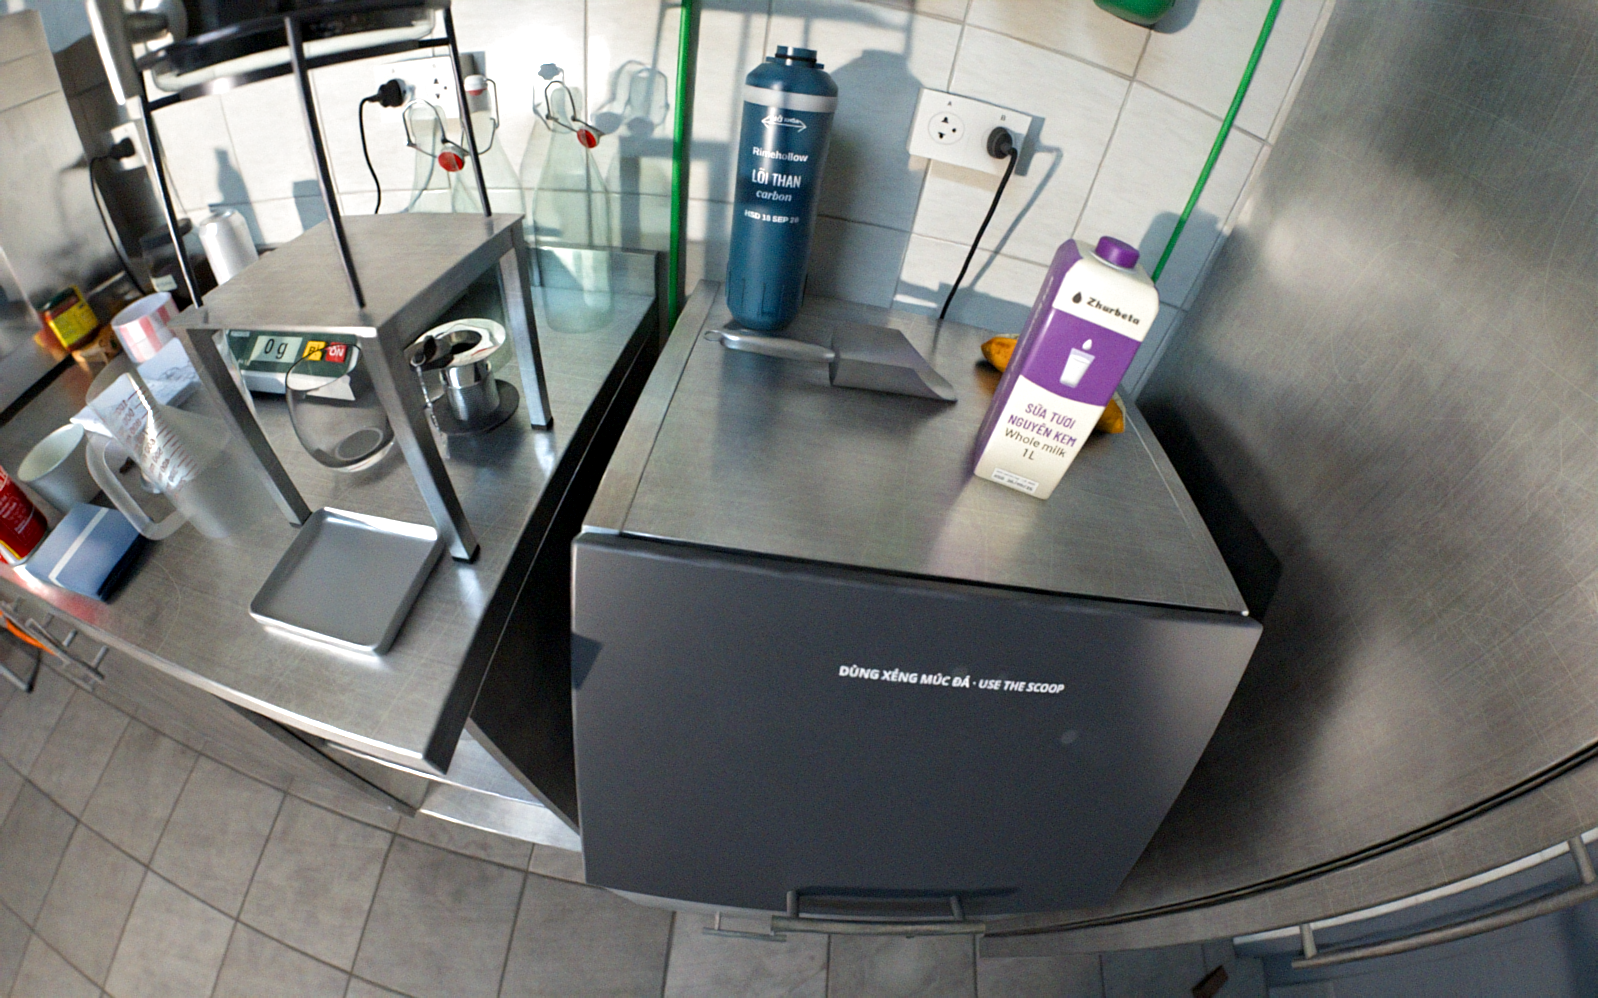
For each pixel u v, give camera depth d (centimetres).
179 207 55.3
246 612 30.6
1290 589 42.5
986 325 70.4
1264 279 47.8
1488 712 20.9
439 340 39.9
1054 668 37.4
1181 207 54.2
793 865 43.2
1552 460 18.3
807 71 38.3
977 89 48.8
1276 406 46.5
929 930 41.2
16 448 34.0
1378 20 26.2
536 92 50.8
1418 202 27.6
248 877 72.5
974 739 39.2
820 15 44.7
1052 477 42.9
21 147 27.8
